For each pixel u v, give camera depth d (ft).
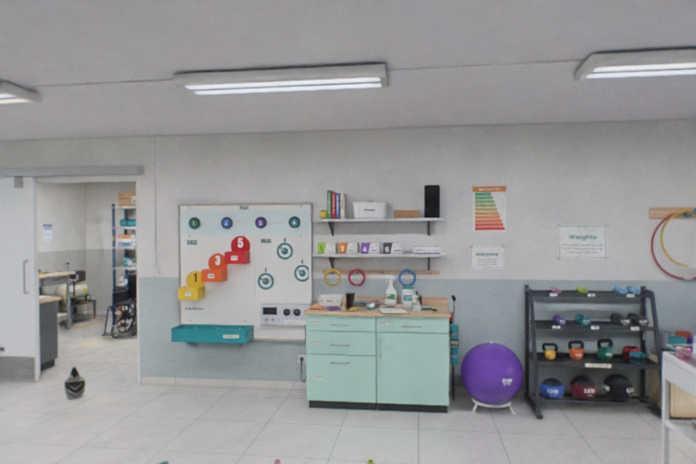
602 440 12.357
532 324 14.416
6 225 17.437
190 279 16.662
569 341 14.543
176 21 7.611
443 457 11.500
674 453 11.627
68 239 29.418
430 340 14.057
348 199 16.086
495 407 14.034
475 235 15.592
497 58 9.378
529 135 15.342
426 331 14.068
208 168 16.672
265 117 14.251
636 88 11.488
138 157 16.984
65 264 29.067
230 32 8.052
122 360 20.171
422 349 14.089
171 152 16.830
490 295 15.560
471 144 15.567
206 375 16.785
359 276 16.076
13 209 17.393
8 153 17.604
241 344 16.459
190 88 10.383
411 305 15.209
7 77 10.355
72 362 19.916
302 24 7.754
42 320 18.741
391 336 14.196
